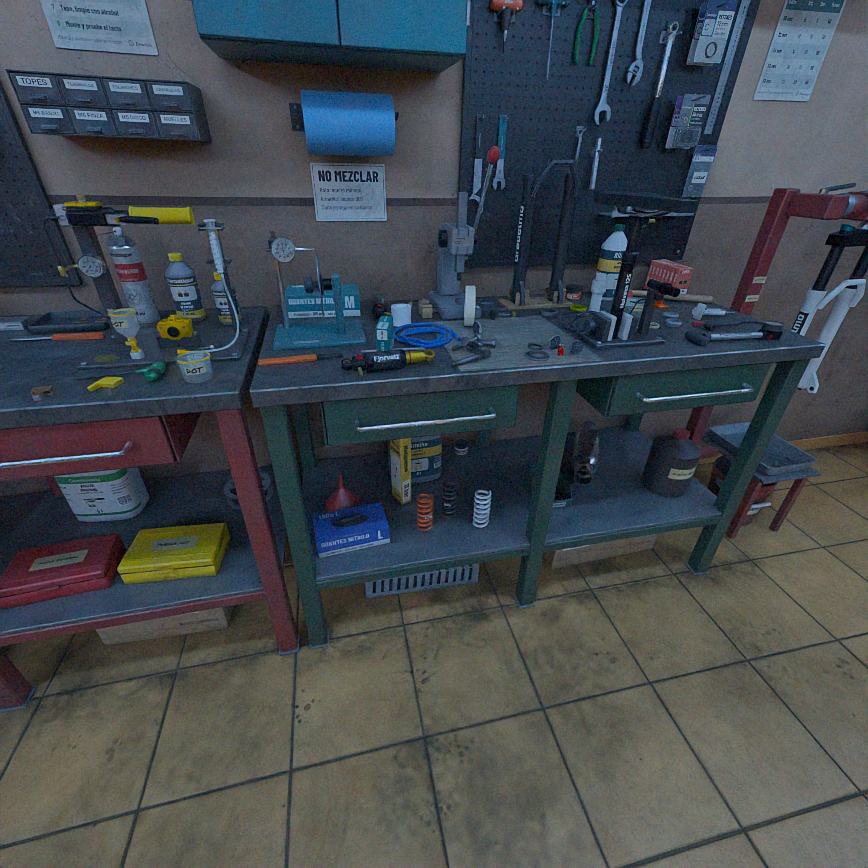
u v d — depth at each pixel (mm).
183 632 1431
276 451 1013
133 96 1111
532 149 1354
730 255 1715
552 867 986
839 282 1897
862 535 1875
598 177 1439
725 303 1823
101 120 1121
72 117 1015
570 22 1218
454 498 1419
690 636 1462
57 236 1209
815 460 1701
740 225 1660
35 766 1132
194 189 1237
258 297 1415
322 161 1268
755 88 1429
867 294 1965
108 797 1080
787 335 1261
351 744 1178
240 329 1182
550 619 1503
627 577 1660
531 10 1186
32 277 1244
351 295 1315
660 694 1302
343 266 1423
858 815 1080
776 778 1136
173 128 1158
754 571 1698
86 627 1156
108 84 1016
